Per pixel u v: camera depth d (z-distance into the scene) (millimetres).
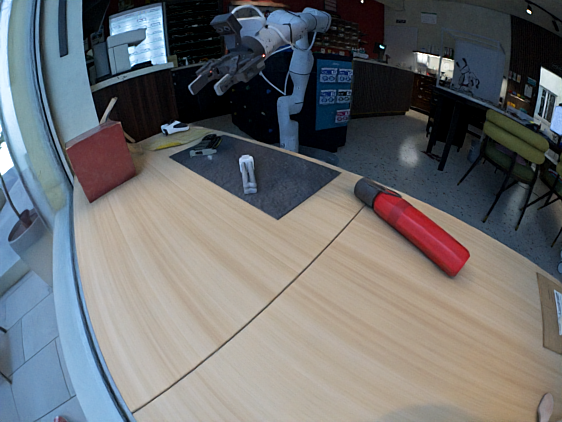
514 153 813
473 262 276
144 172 562
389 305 244
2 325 429
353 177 490
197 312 246
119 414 150
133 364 181
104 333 205
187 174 529
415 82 3635
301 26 397
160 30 2106
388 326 222
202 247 333
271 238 346
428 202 1324
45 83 367
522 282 219
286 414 155
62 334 257
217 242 342
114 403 160
